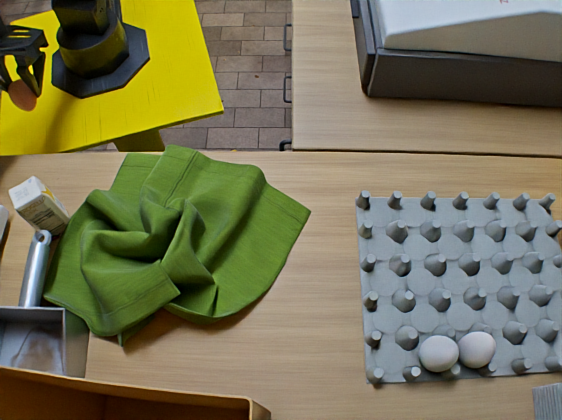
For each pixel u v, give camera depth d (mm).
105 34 749
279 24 2074
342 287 557
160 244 531
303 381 504
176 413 481
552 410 448
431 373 504
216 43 2009
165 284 485
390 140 662
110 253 528
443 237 581
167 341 522
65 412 386
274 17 2098
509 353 510
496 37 581
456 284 551
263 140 1754
